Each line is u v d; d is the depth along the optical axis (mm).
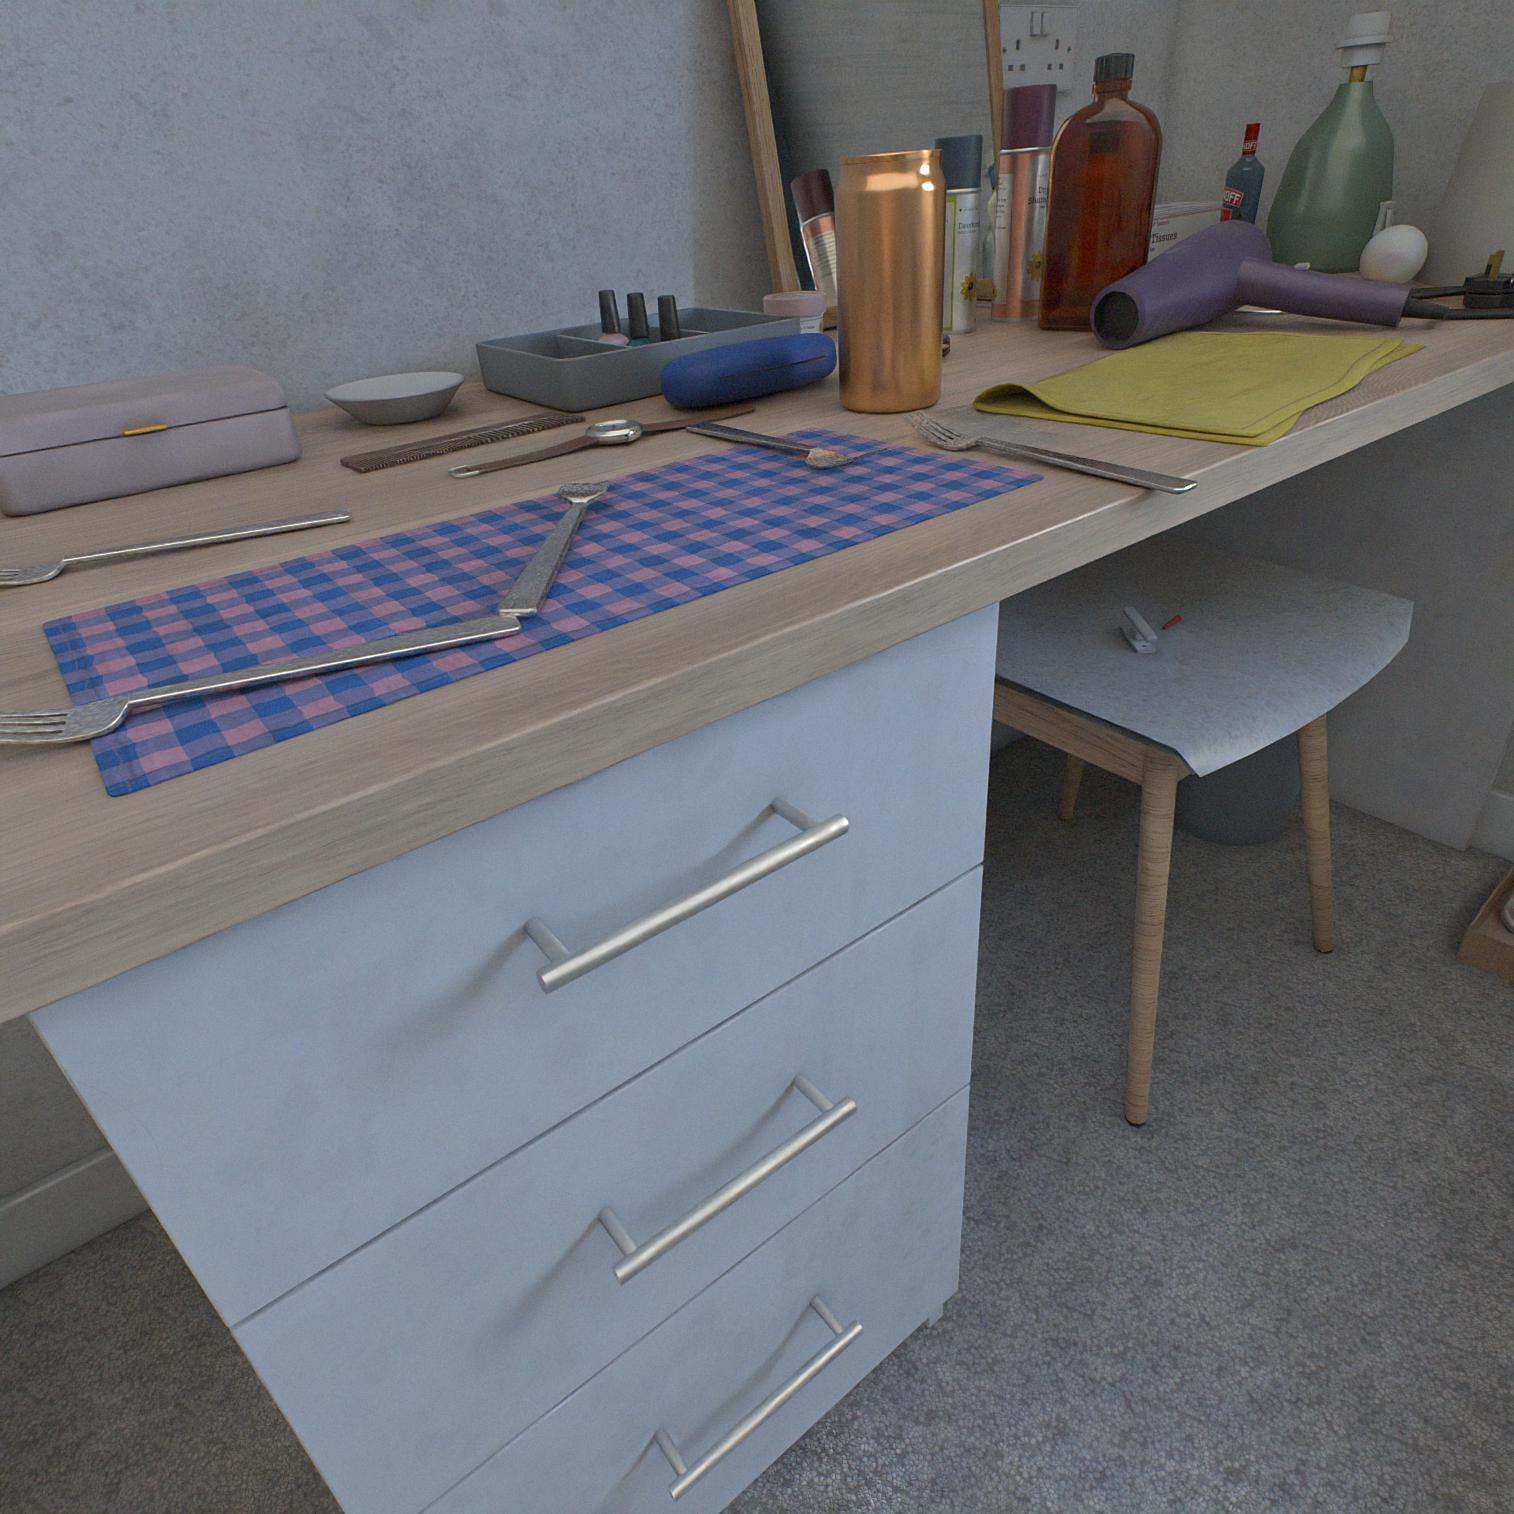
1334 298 822
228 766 316
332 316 839
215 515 576
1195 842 1447
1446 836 1398
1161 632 1041
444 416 784
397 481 617
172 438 628
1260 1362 835
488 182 875
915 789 524
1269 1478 764
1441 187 1164
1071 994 1205
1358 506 1329
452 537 506
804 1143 520
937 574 423
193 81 728
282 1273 385
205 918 282
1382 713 1405
